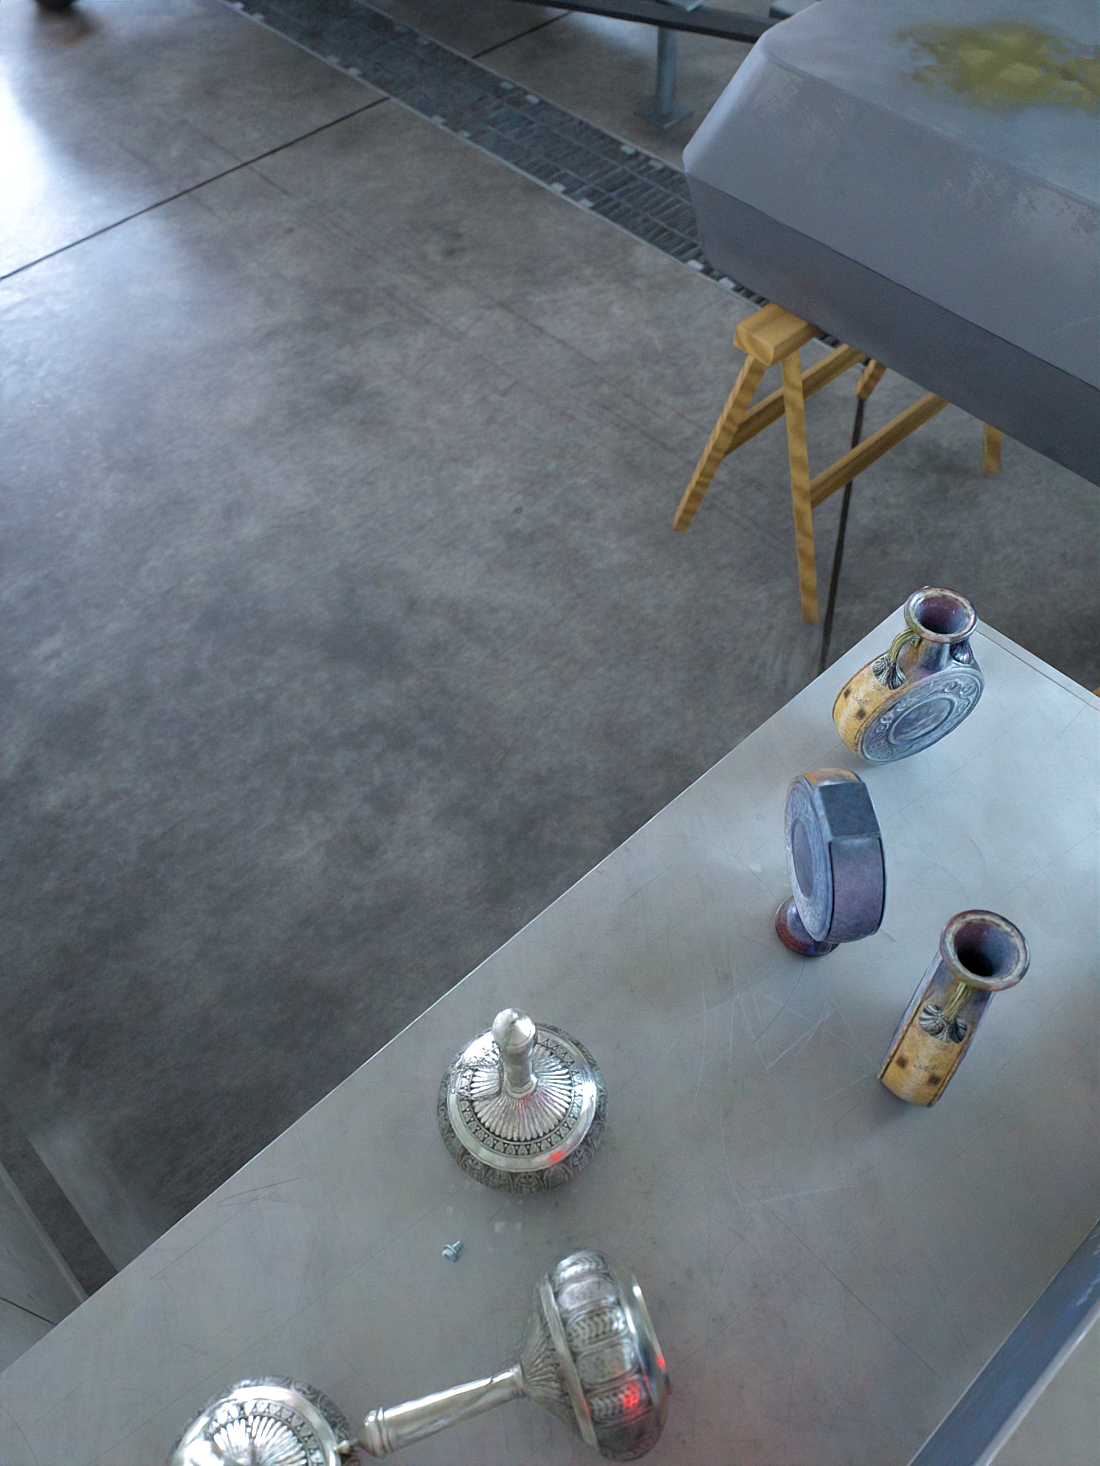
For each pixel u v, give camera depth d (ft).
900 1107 2.764
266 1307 2.551
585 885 3.112
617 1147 2.726
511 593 7.730
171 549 8.024
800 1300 2.535
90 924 6.436
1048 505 8.082
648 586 7.738
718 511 8.119
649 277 9.663
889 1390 2.435
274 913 6.449
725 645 7.442
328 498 8.270
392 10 12.405
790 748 3.344
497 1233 2.626
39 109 11.390
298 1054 5.995
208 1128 5.793
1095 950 2.976
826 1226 2.619
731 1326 2.509
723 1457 2.375
